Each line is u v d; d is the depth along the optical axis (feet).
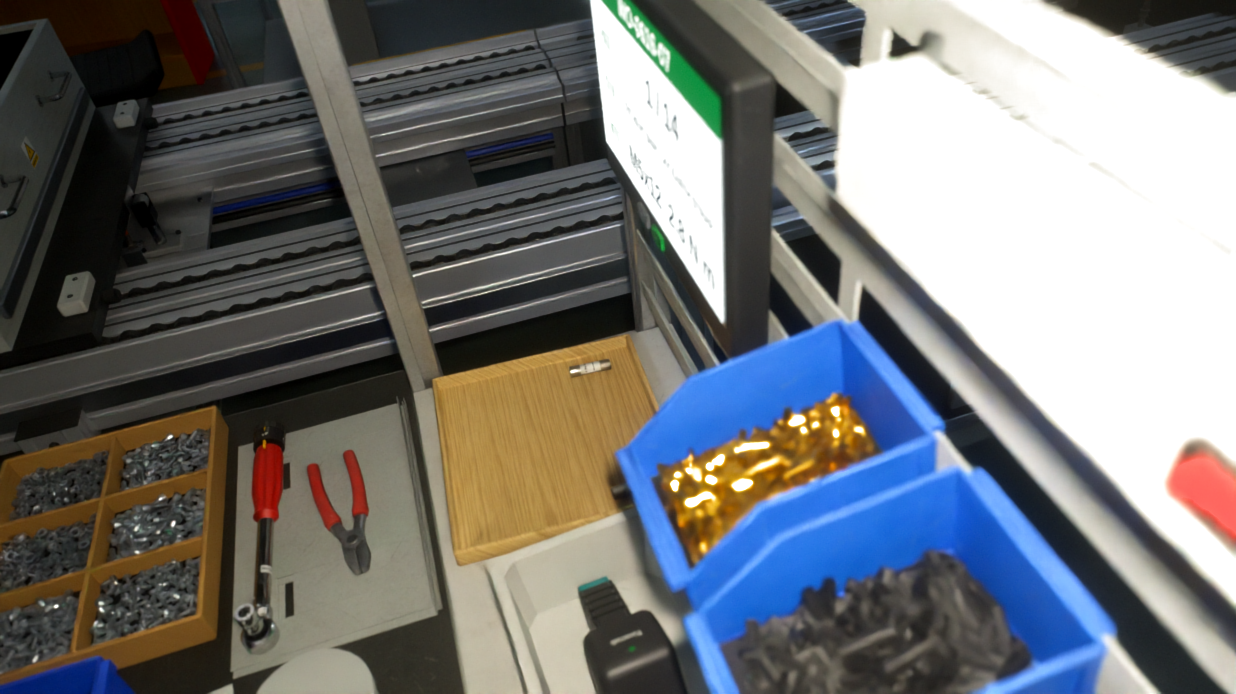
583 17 11.007
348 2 10.031
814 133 5.086
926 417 1.538
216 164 5.595
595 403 3.406
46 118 5.079
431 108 5.854
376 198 3.010
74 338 4.043
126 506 3.184
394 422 3.440
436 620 2.775
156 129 5.909
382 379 3.654
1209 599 1.018
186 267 4.630
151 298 4.446
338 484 3.225
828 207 1.702
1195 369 0.721
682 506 1.737
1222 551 0.748
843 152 1.206
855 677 1.401
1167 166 0.938
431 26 11.237
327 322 4.310
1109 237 0.831
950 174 0.977
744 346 2.139
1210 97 0.846
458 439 3.328
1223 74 5.034
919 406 1.558
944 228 1.016
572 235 4.421
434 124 5.845
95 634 2.780
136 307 4.394
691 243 2.225
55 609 2.874
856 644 1.417
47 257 4.561
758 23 1.796
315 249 4.632
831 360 1.812
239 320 4.163
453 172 5.937
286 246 4.693
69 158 5.243
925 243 1.064
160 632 2.705
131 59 8.371
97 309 4.184
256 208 6.523
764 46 1.845
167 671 2.732
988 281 0.961
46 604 2.898
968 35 1.195
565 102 6.162
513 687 2.583
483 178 9.747
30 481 3.305
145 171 5.530
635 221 3.380
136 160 5.363
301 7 2.608
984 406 1.394
